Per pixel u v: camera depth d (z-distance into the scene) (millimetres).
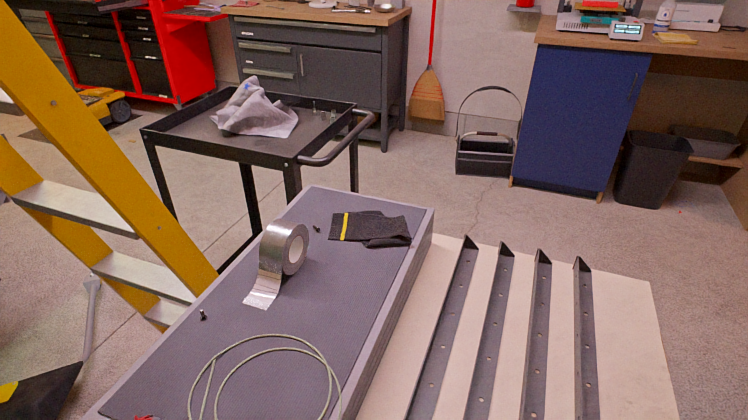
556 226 2292
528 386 649
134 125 3444
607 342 721
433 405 624
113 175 742
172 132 1350
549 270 864
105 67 3500
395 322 742
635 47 1980
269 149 1247
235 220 2342
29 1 2843
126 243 2174
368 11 2626
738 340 1665
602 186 2394
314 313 654
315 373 567
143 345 1649
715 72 2428
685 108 2593
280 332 624
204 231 2258
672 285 1918
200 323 638
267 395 541
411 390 647
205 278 1012
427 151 3046
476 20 2766
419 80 3017
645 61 2011
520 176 2543
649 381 659
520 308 785
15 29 571
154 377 562
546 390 647
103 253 1195
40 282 1939
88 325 1637
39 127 632
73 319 1757
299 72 2937
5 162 907
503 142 2787
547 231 2255
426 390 644
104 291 1891
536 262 852
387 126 2929
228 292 692
